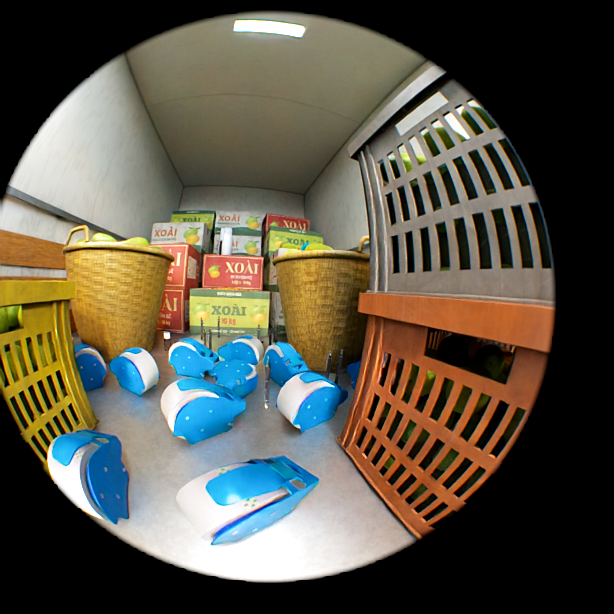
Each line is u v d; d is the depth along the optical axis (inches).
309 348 23.90
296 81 20.20
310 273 21.58
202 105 27.61
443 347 8.93
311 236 59.31
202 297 40.12
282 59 12.58
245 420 13.20
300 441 10.67
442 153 3.02
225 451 9.15
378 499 3.69
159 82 12.99
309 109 30.68
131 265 17.41
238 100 27.79
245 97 26.78
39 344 3.60
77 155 10.01
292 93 24.96
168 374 19.32
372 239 9.20
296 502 4.27
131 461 5.31
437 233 4.80
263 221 78.01
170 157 50.67
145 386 13.09
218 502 2.69
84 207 18.86
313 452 9.33
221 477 3.87
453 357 7.82
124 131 19.57
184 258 38.91
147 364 14.09
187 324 42.31
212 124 37.11
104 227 27.86
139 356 13.90
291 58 12.00
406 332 6.57
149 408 11.84
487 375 2.80
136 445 6.97
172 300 38.83
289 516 3.90
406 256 6.78
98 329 15.26
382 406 7.08
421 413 4.54
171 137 39.01
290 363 20.24
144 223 47.85
